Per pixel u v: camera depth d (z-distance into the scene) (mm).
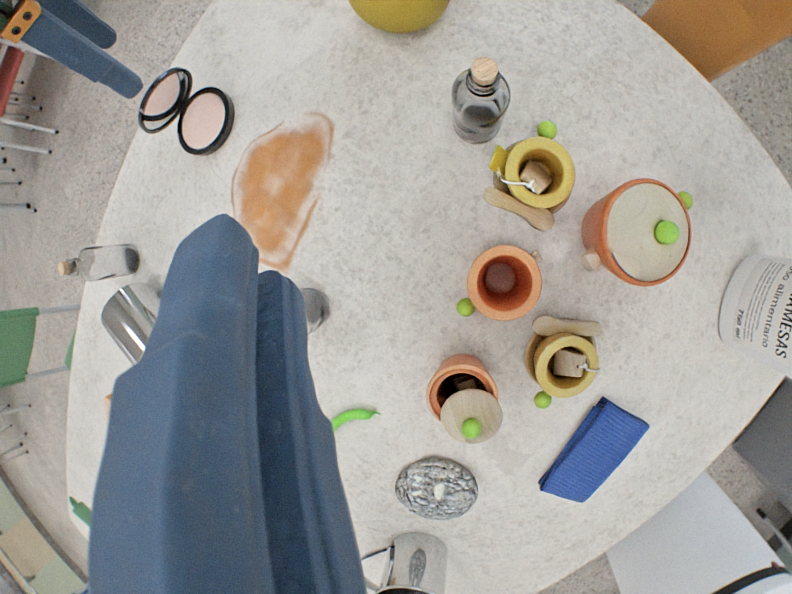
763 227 212
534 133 245
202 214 314
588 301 263
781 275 168
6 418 1962
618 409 262
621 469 285
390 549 335
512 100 243
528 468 302
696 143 215
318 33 257
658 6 275
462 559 342
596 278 258
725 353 242
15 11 63
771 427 700
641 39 205
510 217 263
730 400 248
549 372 258
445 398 274
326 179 284
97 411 429
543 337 267
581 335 254
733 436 253
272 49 267
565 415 285
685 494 511
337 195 285
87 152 1091
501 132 250
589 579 1044
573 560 317
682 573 369
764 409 765
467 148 258
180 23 902
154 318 291
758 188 206
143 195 326
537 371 245
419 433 315
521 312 236
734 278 222
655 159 228
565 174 216
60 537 2352
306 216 293
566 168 214
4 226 1370
